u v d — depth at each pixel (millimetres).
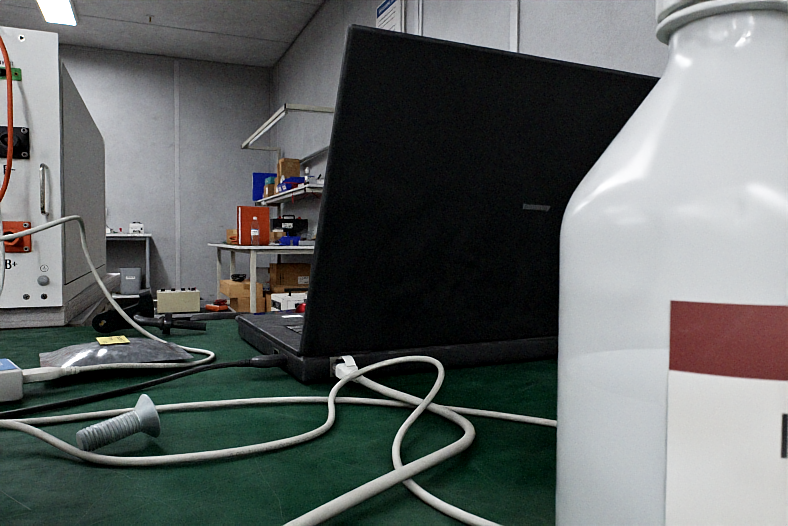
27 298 816
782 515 106
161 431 326
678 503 113
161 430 328
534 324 514
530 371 480
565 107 421
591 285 129
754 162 110
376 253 414
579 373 133
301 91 6207
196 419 348
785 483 106
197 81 7185
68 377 450
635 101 443
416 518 226
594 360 128
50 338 624
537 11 2498
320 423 342
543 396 403
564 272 142
